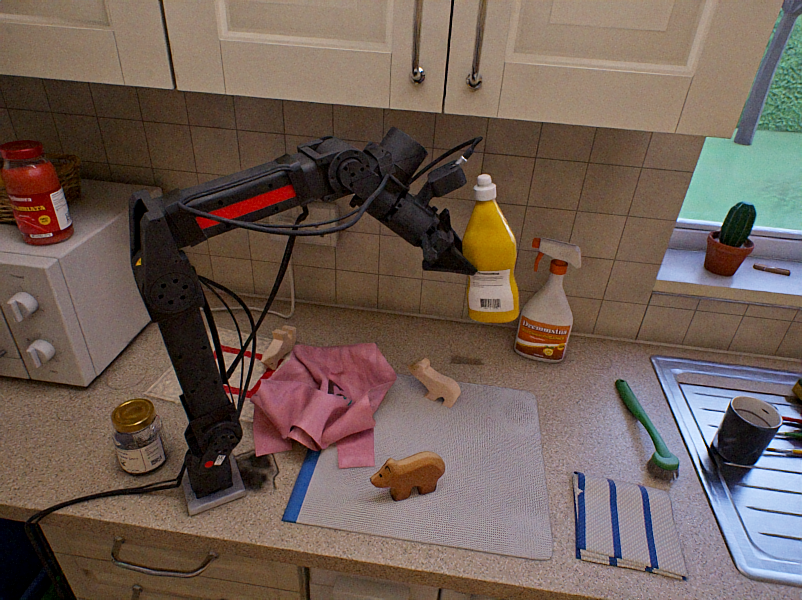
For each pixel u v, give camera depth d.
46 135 1.137
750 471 0.916
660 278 1.143
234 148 1.098
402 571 0.739
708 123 0.668
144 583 0.937
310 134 1.062
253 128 1.070
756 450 0.898
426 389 1.038
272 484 0.836
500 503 0.829
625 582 0.733
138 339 1.122
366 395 0.881
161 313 0.613
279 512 0.795
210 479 0.778
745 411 0.948
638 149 0.995
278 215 1.126
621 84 0.658
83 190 1.099
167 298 0.596
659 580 0.738
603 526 0.797
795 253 1.240
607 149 1.003
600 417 1.002
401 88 0.694
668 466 0.865
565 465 0.900
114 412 0.804
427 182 0.730
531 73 0.665
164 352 1.091
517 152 1.027
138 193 0.601
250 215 0.623
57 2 0.699
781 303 1.130
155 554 0.878
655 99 0.662
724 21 0.610
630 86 0.658
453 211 1.107
